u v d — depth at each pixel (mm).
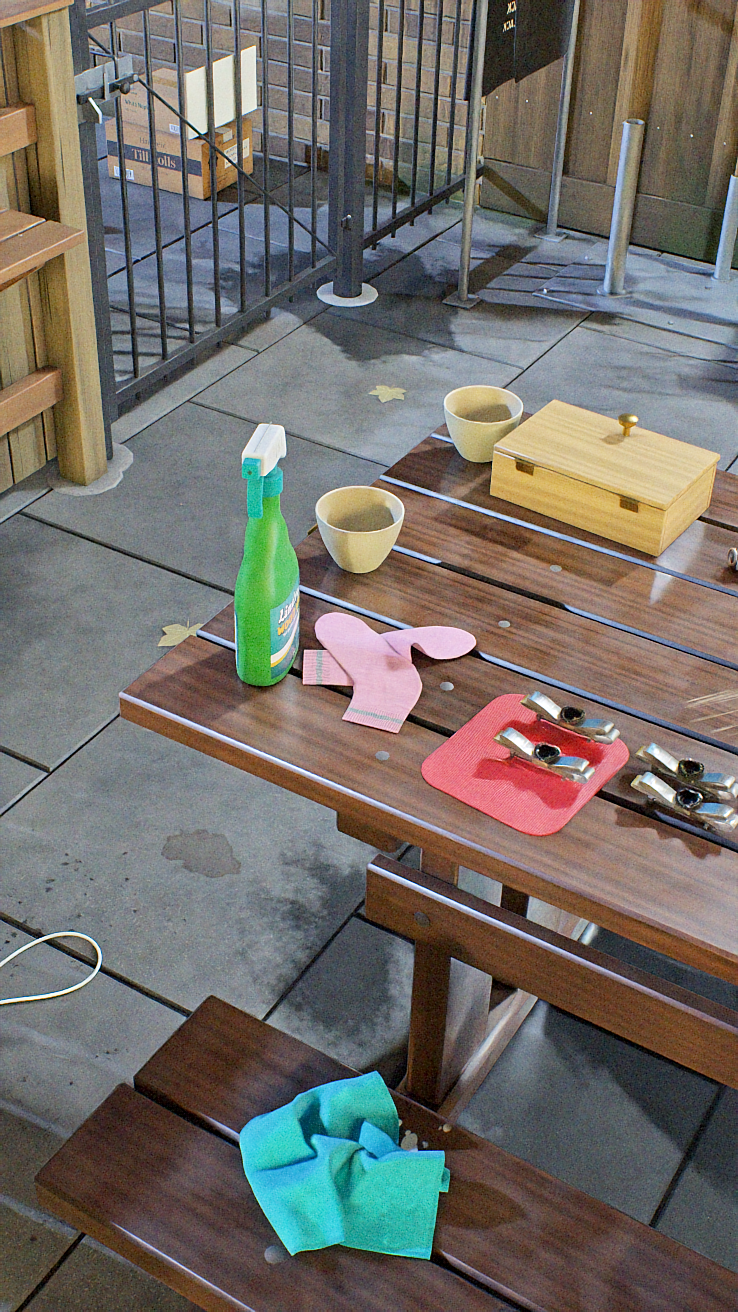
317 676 1611
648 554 1817
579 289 4242
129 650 2902
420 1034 1960
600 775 1500
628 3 4177
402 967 2297
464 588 1750
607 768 1508
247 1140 1506
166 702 1575
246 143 4826
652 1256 1436
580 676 1626
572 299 4188
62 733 2706
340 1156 1468
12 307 3076
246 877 2438
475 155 3933
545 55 3997
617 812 1460
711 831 1443
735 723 1570
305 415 3649
